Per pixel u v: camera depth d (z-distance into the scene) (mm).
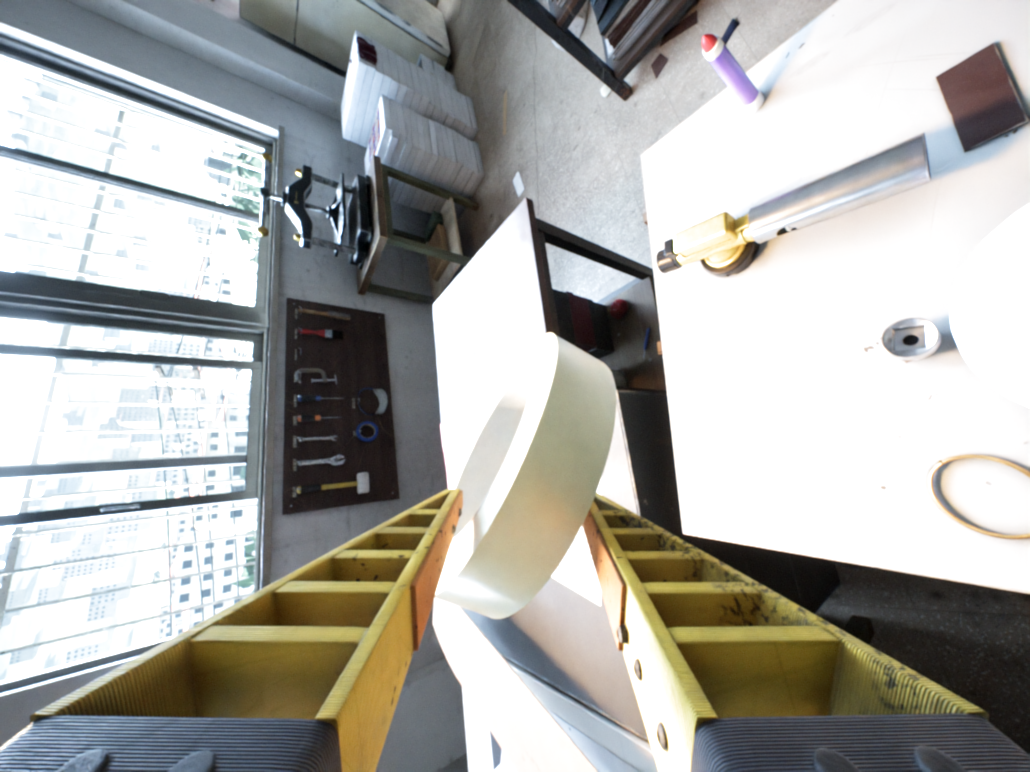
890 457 297
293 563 1599
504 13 2307
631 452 514
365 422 1941
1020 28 249
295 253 2146
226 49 2234
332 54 2733
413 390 2264
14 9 1754
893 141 301
